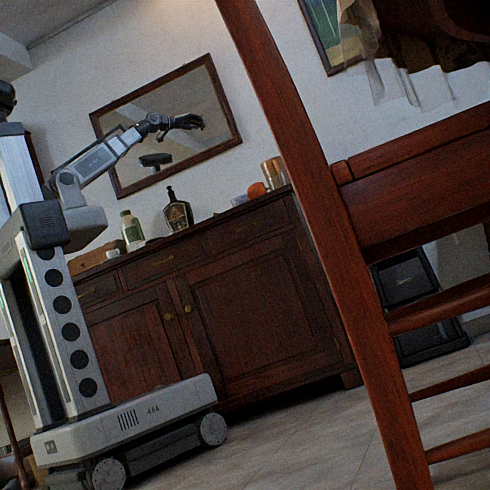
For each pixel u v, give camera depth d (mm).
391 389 644
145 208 3272
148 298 2772
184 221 2767
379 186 669
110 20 3385
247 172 3114
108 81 3372
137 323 2784
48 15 3340
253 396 2610
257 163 3101
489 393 1505
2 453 3101
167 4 3287
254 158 3107
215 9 3205
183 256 2726
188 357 2703
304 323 2560
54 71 3476
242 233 2651
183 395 2221
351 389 2490
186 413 2207
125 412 2079
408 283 2566
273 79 697
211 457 2077
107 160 2558
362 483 1145
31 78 3519
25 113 3521
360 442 1487
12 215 2175
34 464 2883
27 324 2370
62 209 2407
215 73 3161
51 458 2157
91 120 3361
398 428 639
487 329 2743
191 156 3192
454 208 652
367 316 655
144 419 2109
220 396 2652
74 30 3450
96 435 2000
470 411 1394
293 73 3066
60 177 2403
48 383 2343
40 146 3481
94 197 3365
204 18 3221
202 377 2292
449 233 1020
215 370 2663
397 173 666
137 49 3328
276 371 2585
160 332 2749
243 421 2741
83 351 2095
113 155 2578
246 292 2640
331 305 2530
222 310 2668
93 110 3391
